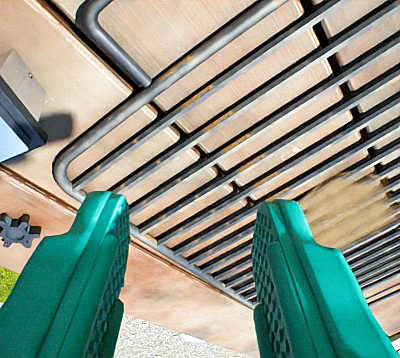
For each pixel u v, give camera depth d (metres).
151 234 0.399
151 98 0.262
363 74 0.294
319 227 0.433
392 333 0.911
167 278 0.473
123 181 0.333
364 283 0.596
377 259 0.545
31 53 0.232
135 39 0.239
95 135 0.276
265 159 0.330
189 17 0.235
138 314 0.537
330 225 0.432
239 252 0.442
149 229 0.373
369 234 0.481
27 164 0.298
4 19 0.213
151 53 0.248
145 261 0.435
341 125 0.331
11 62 0.217
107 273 0.068
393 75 0.289
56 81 0.250
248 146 0.329
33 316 0.054
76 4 0.215
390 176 0.405
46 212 0.343
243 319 0.627
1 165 0.302
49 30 0.224
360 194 0.397
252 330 0.677
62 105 0.265
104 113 0.277
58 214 0.348
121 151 0.295
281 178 0.370
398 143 0.356
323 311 0.059
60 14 0.231
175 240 0.415
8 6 0.209
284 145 0.322
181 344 2.654
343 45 0.258
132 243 0.413
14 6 0.209
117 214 0.089
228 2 0.232
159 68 0.258
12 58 0.220
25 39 0.225
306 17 0.251
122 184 0.325
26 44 0.227
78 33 0.240
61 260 0.066
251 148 0.332
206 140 0.315
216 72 0.269
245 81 0.279
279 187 0.380
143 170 0.317
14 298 0.058
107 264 0.070
